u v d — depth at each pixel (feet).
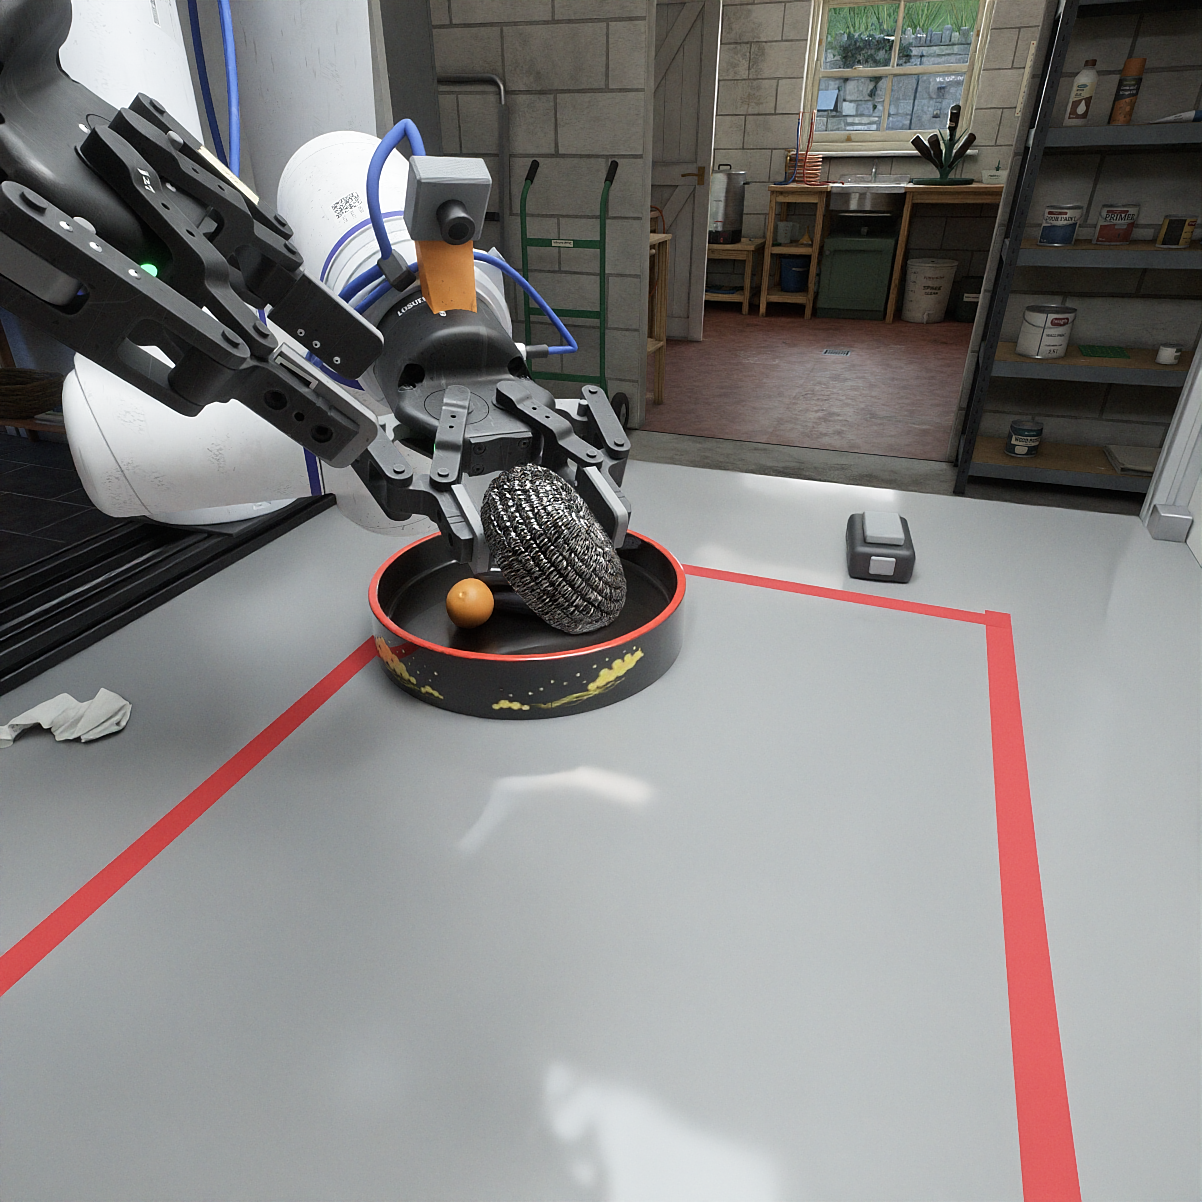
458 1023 1.658
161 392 0.742
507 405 1.367
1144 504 3.844
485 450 1.321
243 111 2.765
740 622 3.041
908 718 2.533
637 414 12.901
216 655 2.845
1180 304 9.994
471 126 11.866
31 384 10.864
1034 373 9.698
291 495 1.951
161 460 1.762
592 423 1.415
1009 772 2.318
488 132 11.820
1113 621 3.051
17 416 10.982
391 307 1.443
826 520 3.873
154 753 2.391
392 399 1.403
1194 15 8.917
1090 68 8.755
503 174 11.676
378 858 2.036
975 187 18.666
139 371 0.727
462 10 11.258
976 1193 1.405
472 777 2.294
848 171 21.122
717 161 22.030
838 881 1.974
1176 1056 1.616
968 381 11.103
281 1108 1.521
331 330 1.040
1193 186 9.495
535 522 1.056
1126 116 8.967
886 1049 1.615
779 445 12.309
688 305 18.528
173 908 1.911
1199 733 2.479
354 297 1.467
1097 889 1.963
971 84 19.805
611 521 1.243
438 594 3.078
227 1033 1.646
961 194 18.874
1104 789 2.262
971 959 1.792
